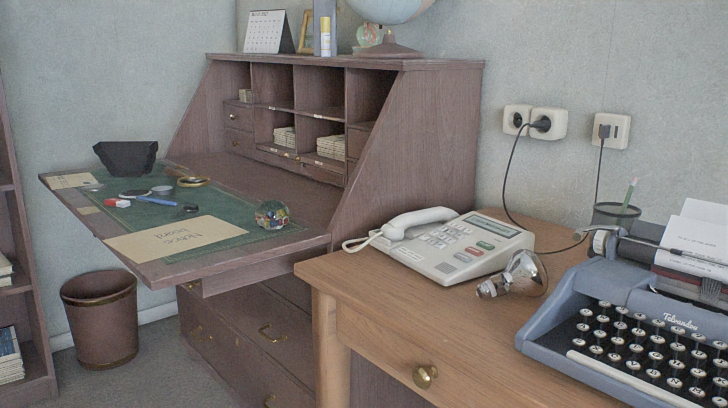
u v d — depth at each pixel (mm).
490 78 1288
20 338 1904
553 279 917
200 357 1830
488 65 1285
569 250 1047
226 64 1842
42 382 1734
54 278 1962
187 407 1711
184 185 1424
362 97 1361
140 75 1998
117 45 1926
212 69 1814
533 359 684
